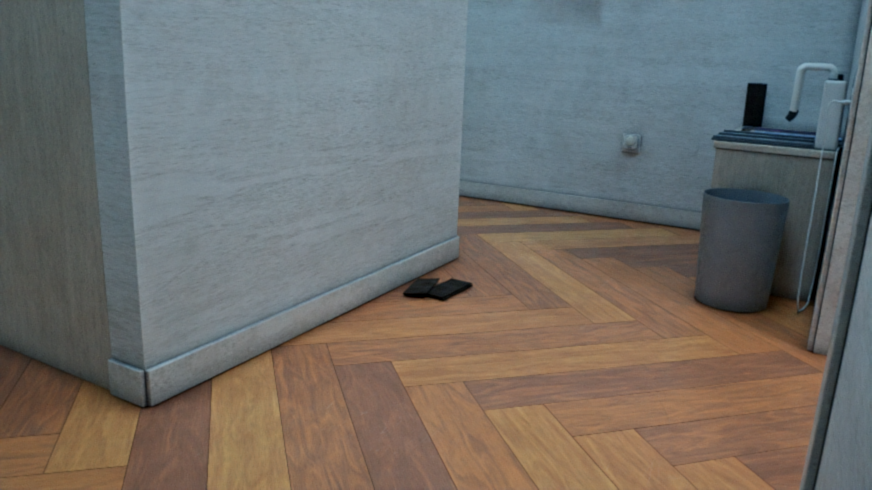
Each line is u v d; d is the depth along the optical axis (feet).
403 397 4.788
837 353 2.860
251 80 4.874
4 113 4.670
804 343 5.990
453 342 5.748
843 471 2.073
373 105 6.228
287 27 5.105
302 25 5.244
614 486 3.858
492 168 11.473
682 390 5.039
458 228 9.585
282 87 5.162
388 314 6.311
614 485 3.867
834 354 2.866
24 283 4.966
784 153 6.892
